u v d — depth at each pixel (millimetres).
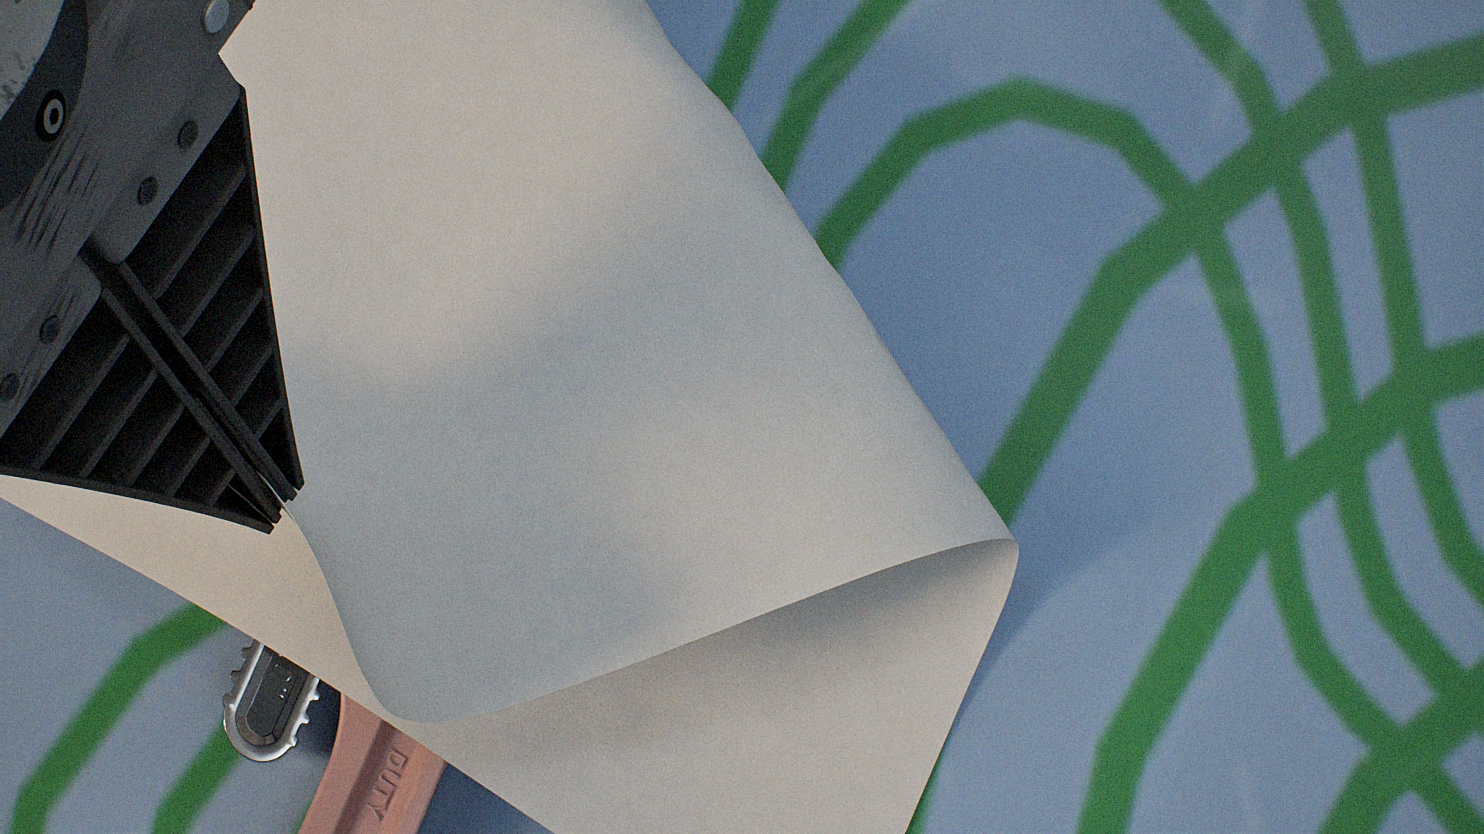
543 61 733
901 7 775
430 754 732
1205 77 773
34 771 751
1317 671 755
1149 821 750
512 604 717
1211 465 761
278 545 728
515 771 735
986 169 770
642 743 745
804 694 752
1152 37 774
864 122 771
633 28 737
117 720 752
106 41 578
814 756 751
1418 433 762
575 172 729
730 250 726
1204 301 766
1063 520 759
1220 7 775
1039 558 758
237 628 755
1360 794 751
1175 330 765
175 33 590
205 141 619
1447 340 765
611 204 728
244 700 733
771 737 750
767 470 721
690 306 725
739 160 733
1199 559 758
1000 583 748
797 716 752
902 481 723
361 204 730
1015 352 764
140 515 735
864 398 725
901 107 772
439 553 717
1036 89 772
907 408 728
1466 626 756
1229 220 768
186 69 596
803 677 753
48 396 625
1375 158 770
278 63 739
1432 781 751
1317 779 751
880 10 775
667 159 729
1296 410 763
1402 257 767
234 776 751
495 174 730
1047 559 758
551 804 738
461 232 728
